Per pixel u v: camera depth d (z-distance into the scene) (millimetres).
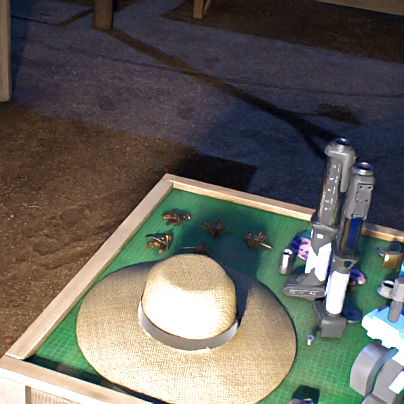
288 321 1447
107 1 5202
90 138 3696
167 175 1909
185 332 1299
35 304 2511
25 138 3626
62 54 4752
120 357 1297
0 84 3941
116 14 5670
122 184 3310
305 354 1378
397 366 1220
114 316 1385
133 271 1534
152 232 1695
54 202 3116
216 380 1265
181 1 6194
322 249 1469
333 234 1443
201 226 1739
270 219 1799
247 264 1620
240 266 1610
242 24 5762
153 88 4380
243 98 4378
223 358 1308
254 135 3920
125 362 1287
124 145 3663
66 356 1309
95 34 5183
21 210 3034
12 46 4794
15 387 1249
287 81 4712
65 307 1401
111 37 5158
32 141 3604
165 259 1384
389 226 3210
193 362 1291
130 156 3558
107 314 1391
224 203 1846
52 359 1379
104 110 4022
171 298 1298
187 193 1872
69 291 1445
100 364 1289
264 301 1484
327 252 1471
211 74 4691
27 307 2493
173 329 1305
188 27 5550
